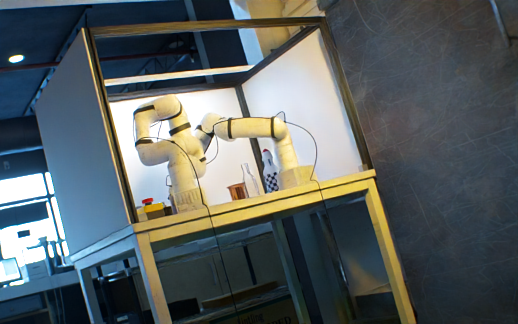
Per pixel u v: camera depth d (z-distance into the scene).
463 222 1.506
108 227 2.177
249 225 3.085
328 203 3.057
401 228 1.687
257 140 3.267
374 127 1.713
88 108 2.157
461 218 1.510
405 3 1.547
